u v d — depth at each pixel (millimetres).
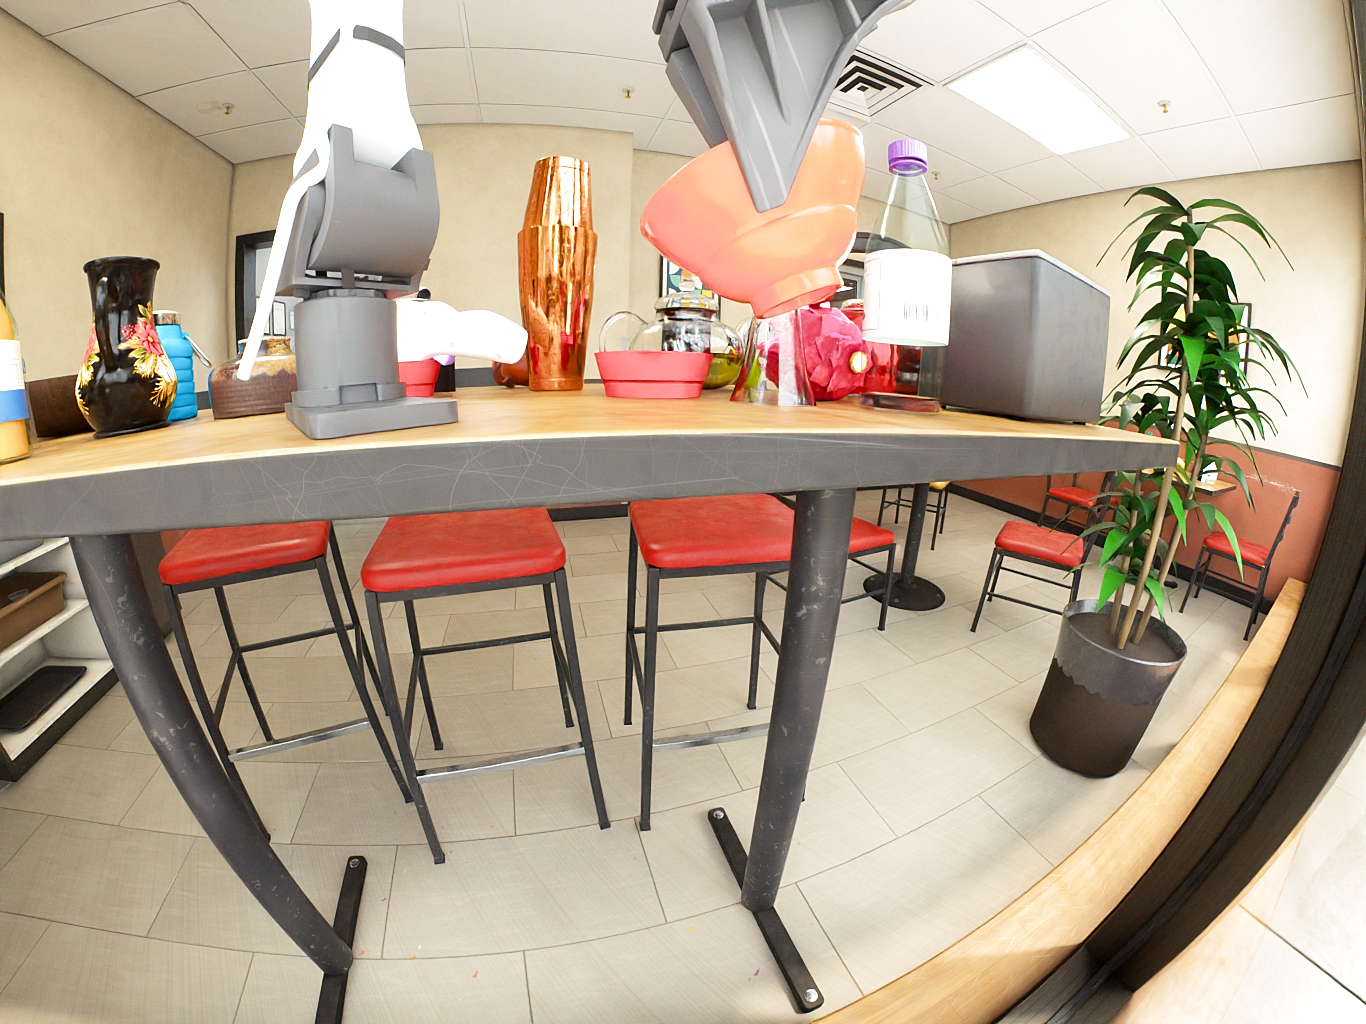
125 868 510
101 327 187
